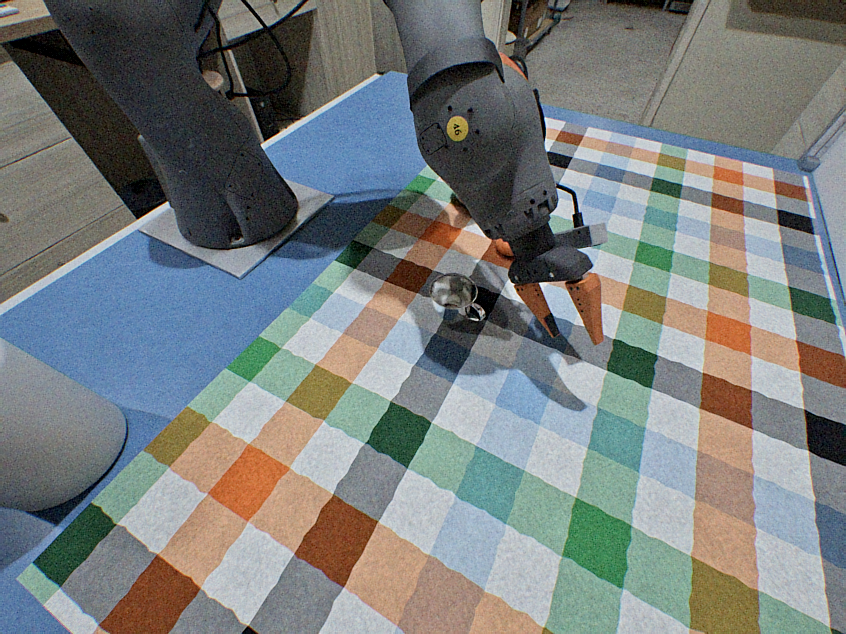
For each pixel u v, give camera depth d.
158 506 0.431
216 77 1.555
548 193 0.393
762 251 0.724
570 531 0.421
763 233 0.759
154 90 0.492
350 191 0.837
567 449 0.479
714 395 0.530
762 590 0.389
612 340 0.587
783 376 0.551
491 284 0.659
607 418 0.506
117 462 0.464
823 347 0.584
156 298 0.632
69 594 0.379
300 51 2.027
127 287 0.647
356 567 0.397
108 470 0.458
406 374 0.544
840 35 1.618
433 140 0.350
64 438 0.395
